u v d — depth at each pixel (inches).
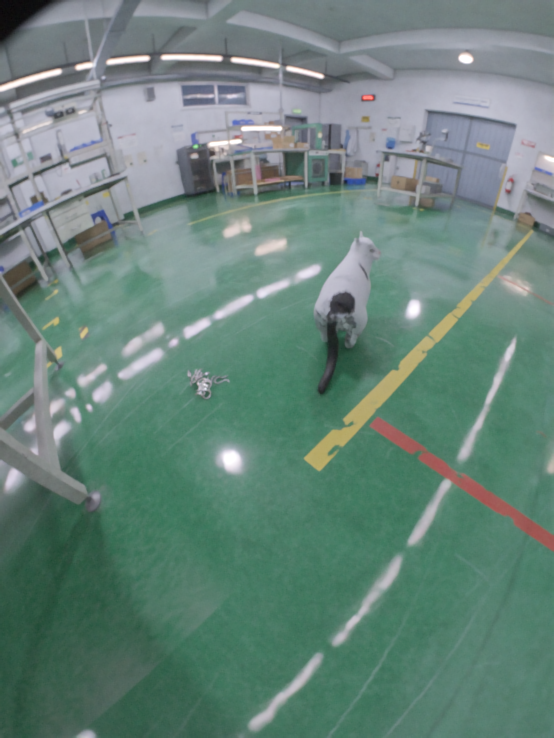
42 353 23.59
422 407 27.94
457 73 102.68
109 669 10.27
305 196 121.71
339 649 14.29
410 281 47.64
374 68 114.42
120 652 11.48
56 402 26.04
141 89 75.09
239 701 11.15
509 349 36.08
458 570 17.86
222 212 97.87
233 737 9.20
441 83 117.47
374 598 16.70
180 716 9.47
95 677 9.39
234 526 19.50
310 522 20.20
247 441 24.48
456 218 107.47
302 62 104.36
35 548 14.41
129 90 69.61
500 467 23.66
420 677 12.83
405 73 123.16
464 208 146.06
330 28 63.54
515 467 23.66
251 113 102.93
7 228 35.37
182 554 17.54
